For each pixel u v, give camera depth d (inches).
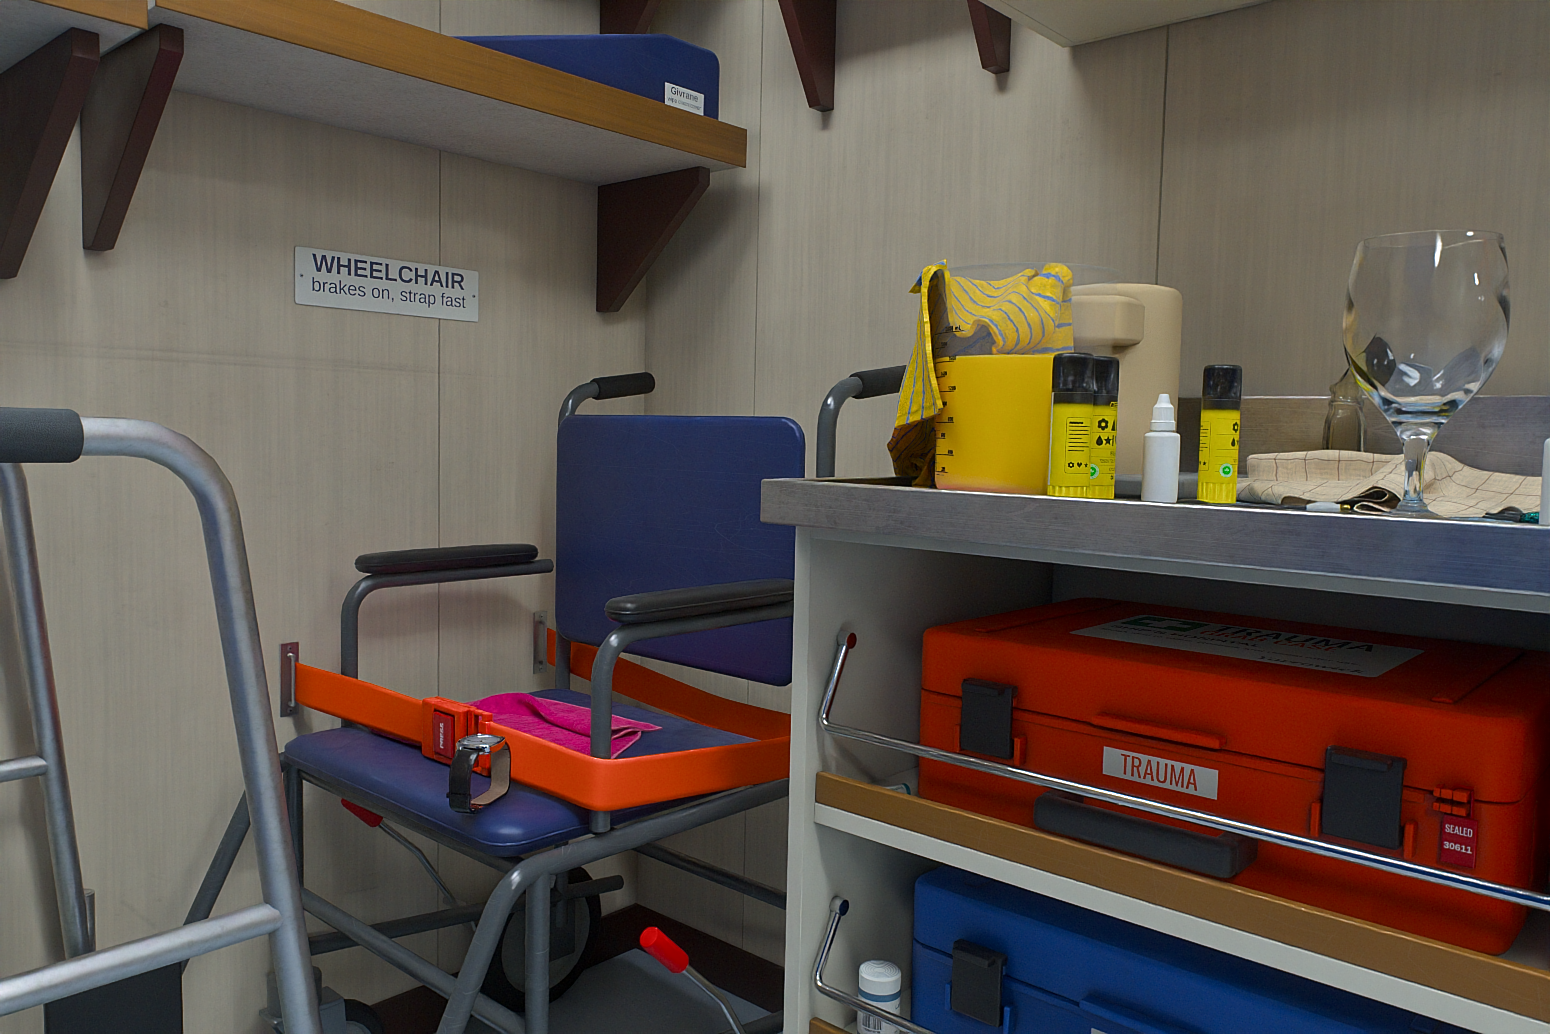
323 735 50.98
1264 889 32.38
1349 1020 31.48
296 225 54.68
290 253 54.55
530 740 43.47
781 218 63.67
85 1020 45.97
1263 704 32.21
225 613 30.89
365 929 48.26
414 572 56.11
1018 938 37.76
